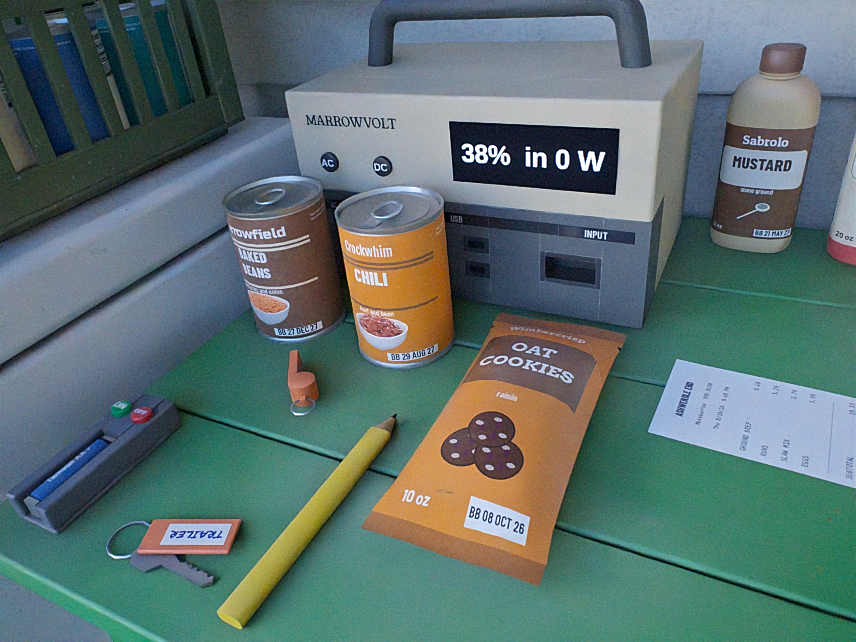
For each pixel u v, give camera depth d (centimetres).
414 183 50.6
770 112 50.7
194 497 38.7
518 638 29.5
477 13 50.3
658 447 38.6
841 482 35.1
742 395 41.6
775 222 54.9
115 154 53.7
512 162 45.9
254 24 79.8
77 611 34.6
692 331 48.0
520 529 31.9
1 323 43.9
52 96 51.6
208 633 31.2
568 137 43.1
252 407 45.4
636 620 29.7
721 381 42.9
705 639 28.6
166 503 38.5
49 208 49.1
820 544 32.1
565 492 36.4
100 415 52.2
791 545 32.2
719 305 50.6
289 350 51.0
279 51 79.9
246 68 83.3
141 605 32.8
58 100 48.9
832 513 33.5
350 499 37.4
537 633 29.6
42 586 35.2
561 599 30.9
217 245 60.7
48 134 53.3
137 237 52.5
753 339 46.5
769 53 49.7
